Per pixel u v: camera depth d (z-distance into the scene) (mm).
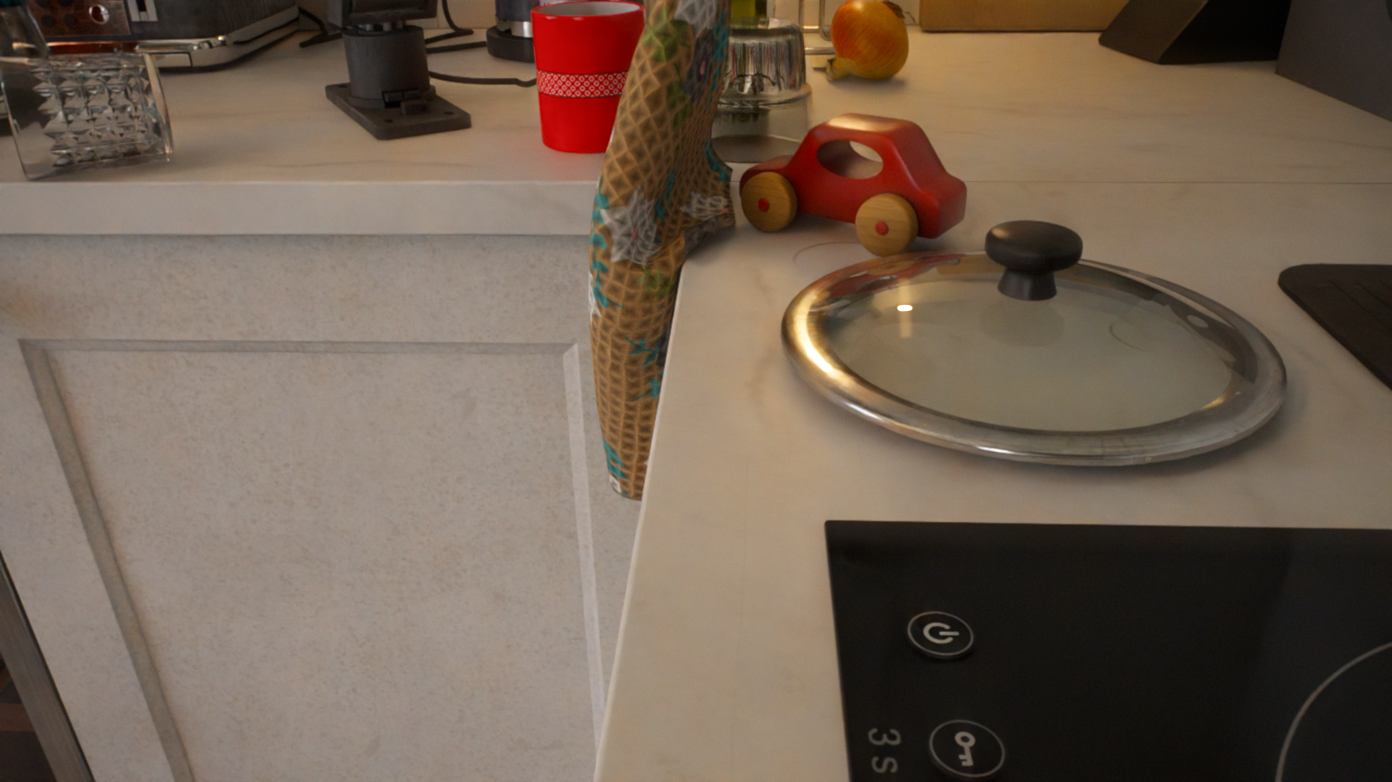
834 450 372
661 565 314
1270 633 276
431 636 906
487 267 730
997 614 285
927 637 275
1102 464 346
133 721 964
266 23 1128
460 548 859
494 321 749
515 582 872
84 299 758
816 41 1142
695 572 311
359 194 688
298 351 776
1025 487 349
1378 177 660
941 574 301
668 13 512
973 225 587
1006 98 876
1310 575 297
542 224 691
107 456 834
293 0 1213
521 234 696
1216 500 340
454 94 923
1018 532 318
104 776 1003
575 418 789
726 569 312
